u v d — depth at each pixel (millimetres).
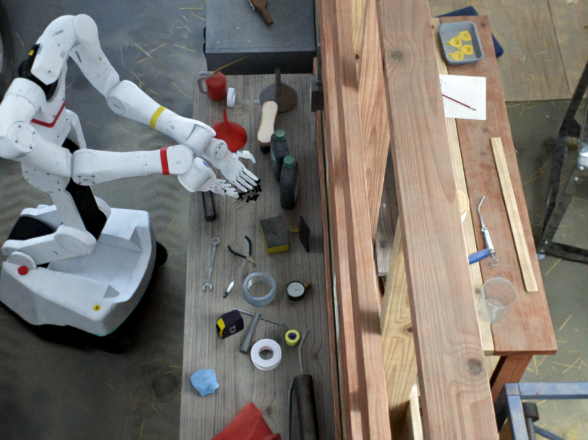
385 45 1554
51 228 3777
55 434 3695
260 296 2973
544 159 4463
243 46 3631
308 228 3000
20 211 4295
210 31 3676
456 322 1261
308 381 2797
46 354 3888
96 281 3653
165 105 4659
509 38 4899
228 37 3658
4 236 4218
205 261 3100
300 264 3093
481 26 3714
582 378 3829
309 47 3628
